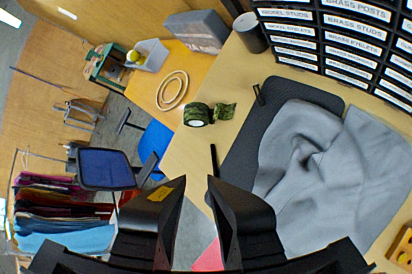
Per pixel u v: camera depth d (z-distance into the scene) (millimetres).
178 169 485
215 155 416
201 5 530
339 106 277
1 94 1569
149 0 609
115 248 52
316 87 317
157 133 1285
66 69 2598
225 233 95
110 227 1378
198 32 556
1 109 1662
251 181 353
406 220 139
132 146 2313
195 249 1352
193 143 476
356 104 258
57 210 1120
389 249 142
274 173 316
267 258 53
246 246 59
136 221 62
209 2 493
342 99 275
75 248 1104
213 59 715
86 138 3586
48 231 918
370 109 237
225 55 491
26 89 2042
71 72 2713
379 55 147
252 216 67
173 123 757
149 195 85
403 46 95
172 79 840
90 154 1060
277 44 310
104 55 1749
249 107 403
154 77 969
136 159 2176
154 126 1328
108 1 712
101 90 3419
